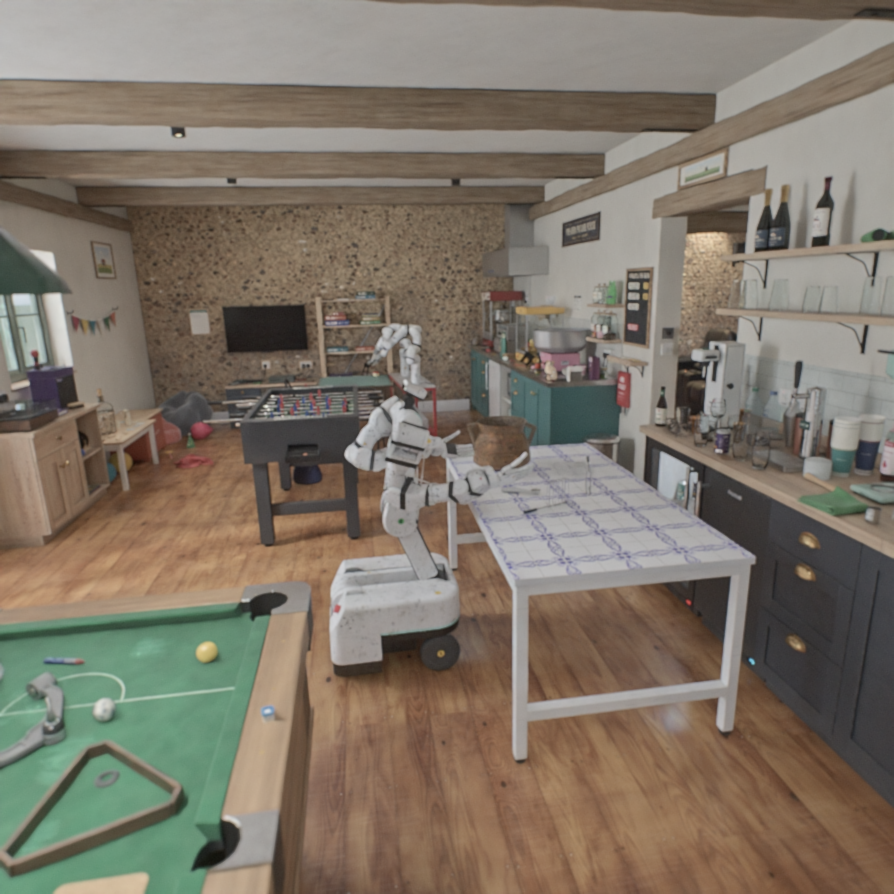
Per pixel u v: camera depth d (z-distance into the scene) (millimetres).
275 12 2413
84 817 1121
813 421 2645
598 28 2642
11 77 3053
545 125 3536
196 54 2818
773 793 2103
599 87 3442
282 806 1115
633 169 4570
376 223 7972
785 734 2373
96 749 1260
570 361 5607
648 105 3558
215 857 1224
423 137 4491
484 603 3407
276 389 5216
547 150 5034
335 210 7859
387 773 2231
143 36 2606
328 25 2544
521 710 2203
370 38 2687
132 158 4662
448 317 8417
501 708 2559
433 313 8369
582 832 1972
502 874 1838
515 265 6812
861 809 2032
